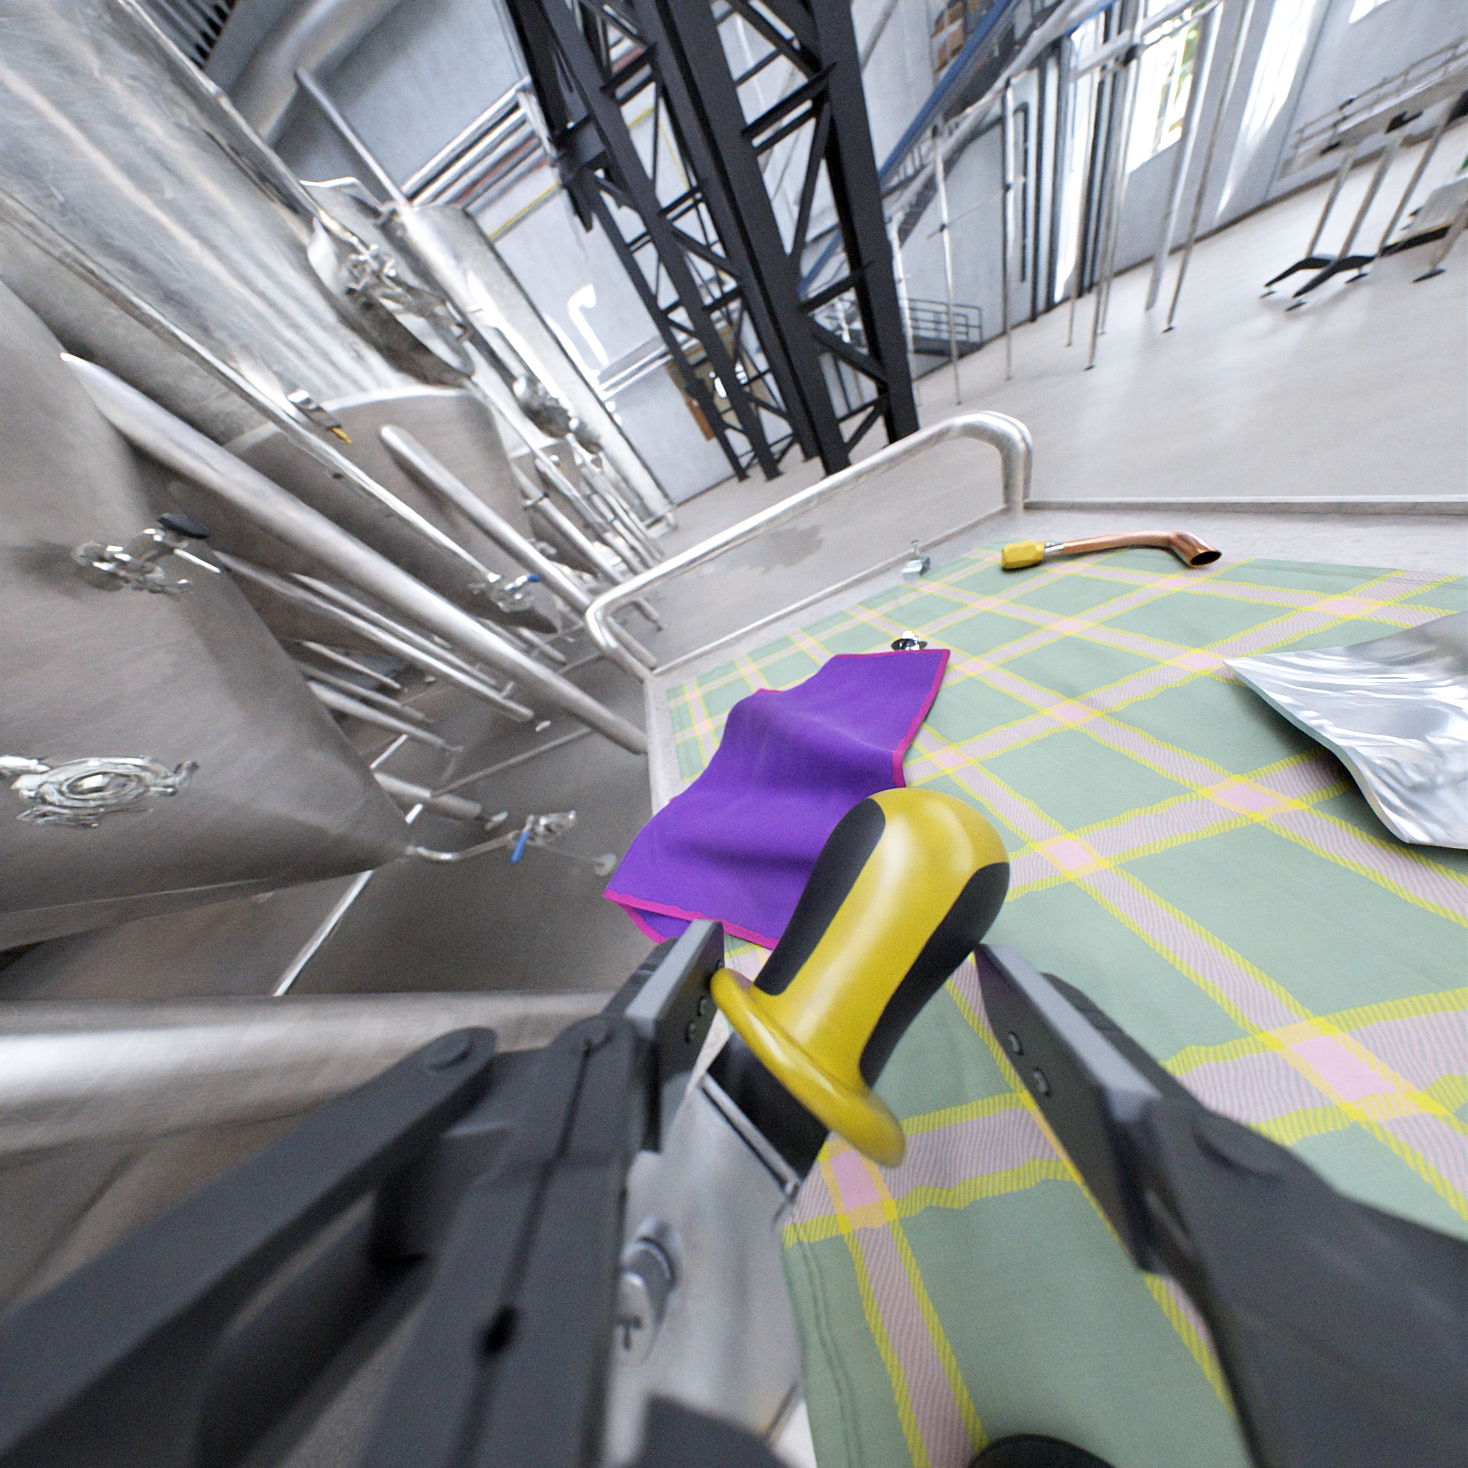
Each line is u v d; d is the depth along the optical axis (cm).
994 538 34.8
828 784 18.8
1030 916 12.9
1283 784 12.8
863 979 6.6
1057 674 20.1
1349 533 19.3
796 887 16.6
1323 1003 9.3
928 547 38.8
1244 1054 9.2
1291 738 13.7
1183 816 13.2
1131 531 27.0
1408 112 197.9
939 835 8.1
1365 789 10.8
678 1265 5.6
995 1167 9.5
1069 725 17.6
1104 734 16.6
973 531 37.8
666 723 34.1
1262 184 770.3
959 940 7.1
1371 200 221.3
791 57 285.6
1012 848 14.7
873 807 9.4
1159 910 11.7
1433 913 9.6
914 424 459.3
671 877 19.1
